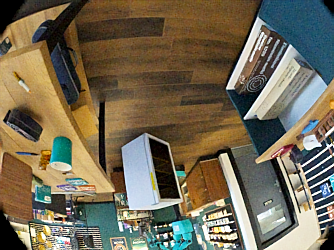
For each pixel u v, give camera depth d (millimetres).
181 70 1426
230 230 2747
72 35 730
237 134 2803
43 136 464
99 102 1494
